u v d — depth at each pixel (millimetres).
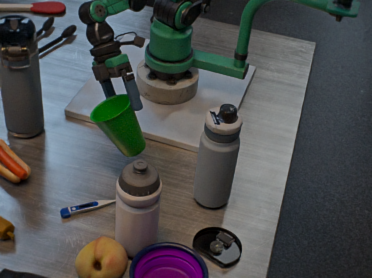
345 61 3253
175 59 1343
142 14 1725
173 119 1355
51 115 1354
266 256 1113
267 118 1420
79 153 1271
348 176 2571
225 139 1067
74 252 1078
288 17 3555
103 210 1159
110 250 992
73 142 1294
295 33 3424
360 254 2256
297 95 1501
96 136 1316
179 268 1067
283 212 2379
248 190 1236
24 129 1265
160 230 1135
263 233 1153
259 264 1097
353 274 2183
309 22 3534
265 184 1254
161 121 1346
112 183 1214
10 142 1276
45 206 1152
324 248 2261
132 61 1511
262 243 1135
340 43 3389
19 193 1171
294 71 1580
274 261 2193
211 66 1385
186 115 1370
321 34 3443
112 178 1225
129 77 1103
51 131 1314
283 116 1432
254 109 1441
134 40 1145
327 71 3163
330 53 3299
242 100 1457
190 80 1395
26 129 1267
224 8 3563
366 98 3013
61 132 1315
